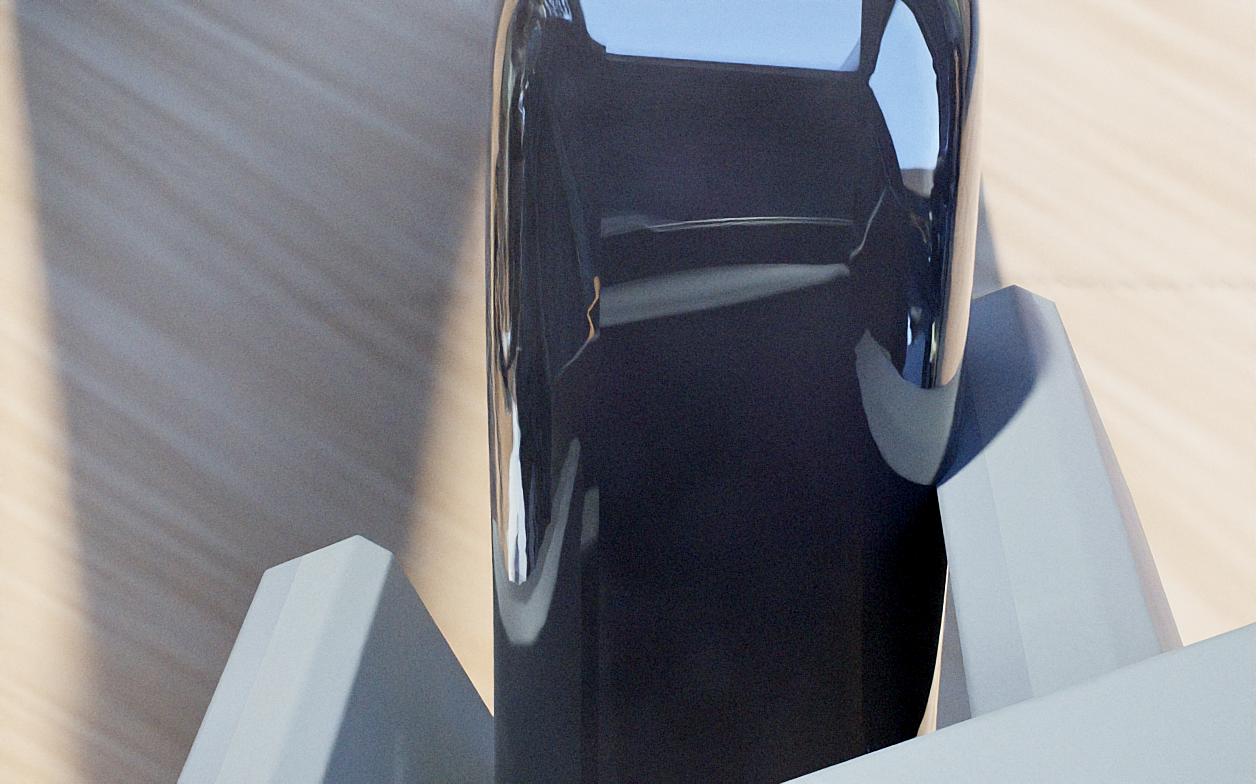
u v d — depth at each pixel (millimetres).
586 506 122
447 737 150
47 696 180
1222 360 167
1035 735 82
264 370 172
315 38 165
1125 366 167
